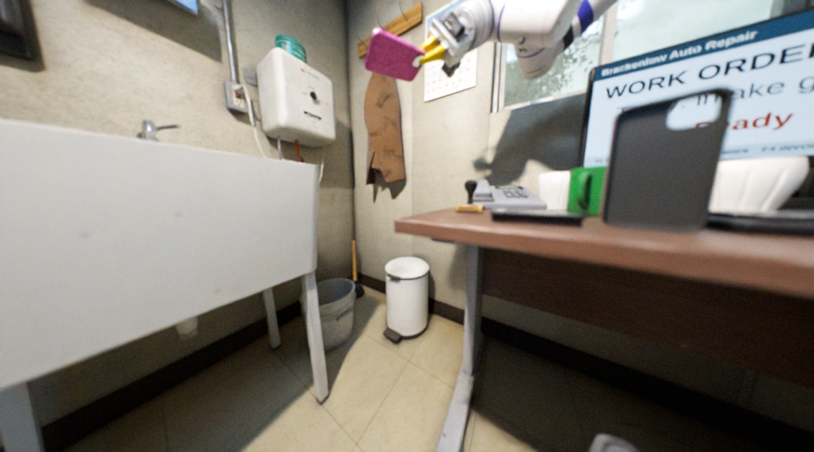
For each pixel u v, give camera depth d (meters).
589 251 0.166
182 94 0.649
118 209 0.263
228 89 0.716
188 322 0.483
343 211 1.299
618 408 0.608
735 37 0.367
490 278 0.731
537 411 0.599
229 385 0.678
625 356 0.655
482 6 0.403
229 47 0.721
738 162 0.278
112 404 0.568
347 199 1.323
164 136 0.622
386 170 1.014
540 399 0.634
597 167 0.316
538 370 0.738
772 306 0.402
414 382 0.691
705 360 0.558
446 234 0.242
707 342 0.456
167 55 0.616
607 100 0.472
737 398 0.534
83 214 0.242
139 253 0.283
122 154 0.260
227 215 0.365
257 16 0.815
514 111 0.758
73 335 0.246
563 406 0.613
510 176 0.792
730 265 0.127
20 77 0.438
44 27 0.457
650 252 0.146
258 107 0.839
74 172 0.234
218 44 0.717
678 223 0.194
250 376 0.712
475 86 0.829
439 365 0.759
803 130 0.340
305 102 0.801
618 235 0.178
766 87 0.355
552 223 0.232
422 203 1.050
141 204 0.279
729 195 0.288
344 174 1.285
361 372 0.729
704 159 0.179
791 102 0.344
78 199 0.238
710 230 0.204
